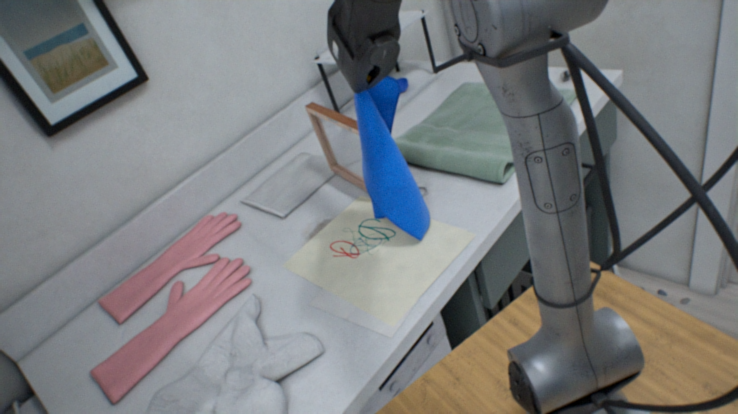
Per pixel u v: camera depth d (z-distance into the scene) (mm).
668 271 1683
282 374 708
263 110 1215
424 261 823
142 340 860
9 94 848
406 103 1273
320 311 807
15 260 911
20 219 902
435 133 1096
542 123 320
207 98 1104
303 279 878
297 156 1214
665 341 585
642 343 591
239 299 888
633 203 1603
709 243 1501
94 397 809
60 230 953
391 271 828
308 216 1021
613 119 1160
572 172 345
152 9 980
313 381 707
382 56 634
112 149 987
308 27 1253
